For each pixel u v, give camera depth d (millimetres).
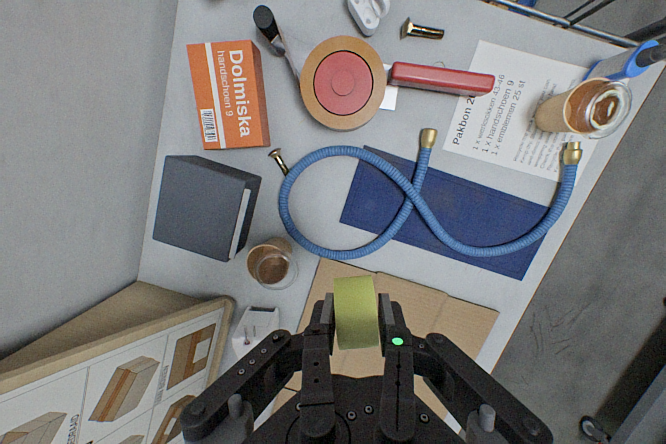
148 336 371
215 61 361
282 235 456
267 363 130
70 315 399
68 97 305
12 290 313
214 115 377
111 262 443
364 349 493
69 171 330
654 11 1040
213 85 368
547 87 390
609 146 405
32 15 257
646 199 1195
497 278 460
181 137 426
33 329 353
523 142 408
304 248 447
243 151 427
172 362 426
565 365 1400
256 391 125
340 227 450
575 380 1418
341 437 95
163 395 437
